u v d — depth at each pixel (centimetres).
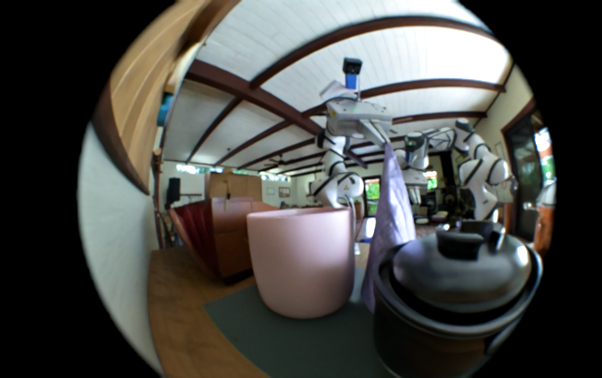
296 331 16.8
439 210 406.7
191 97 141.8
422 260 9.8
